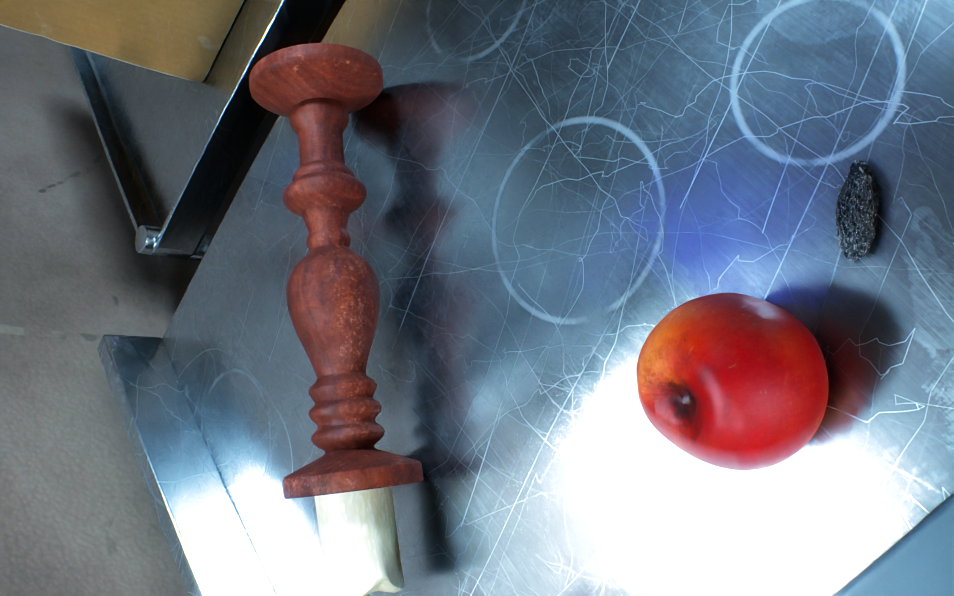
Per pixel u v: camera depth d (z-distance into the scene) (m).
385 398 0.421
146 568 0.467
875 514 0.264
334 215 0.394
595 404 0.340
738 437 0.240
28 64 0.817
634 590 0.321
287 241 0.486
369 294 0.385
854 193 0.268
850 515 0.270
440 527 0.390
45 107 0.777
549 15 0.369
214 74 0.623
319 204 0.390
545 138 0.366
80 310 0.598
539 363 0.359
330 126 0.403
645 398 0.266
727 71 0.311
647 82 0.334
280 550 0.473
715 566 0.300
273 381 0.486
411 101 0.424
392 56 0.437
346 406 0.368
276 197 0.498
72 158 0.742
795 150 0.292
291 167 0.490
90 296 0.617
